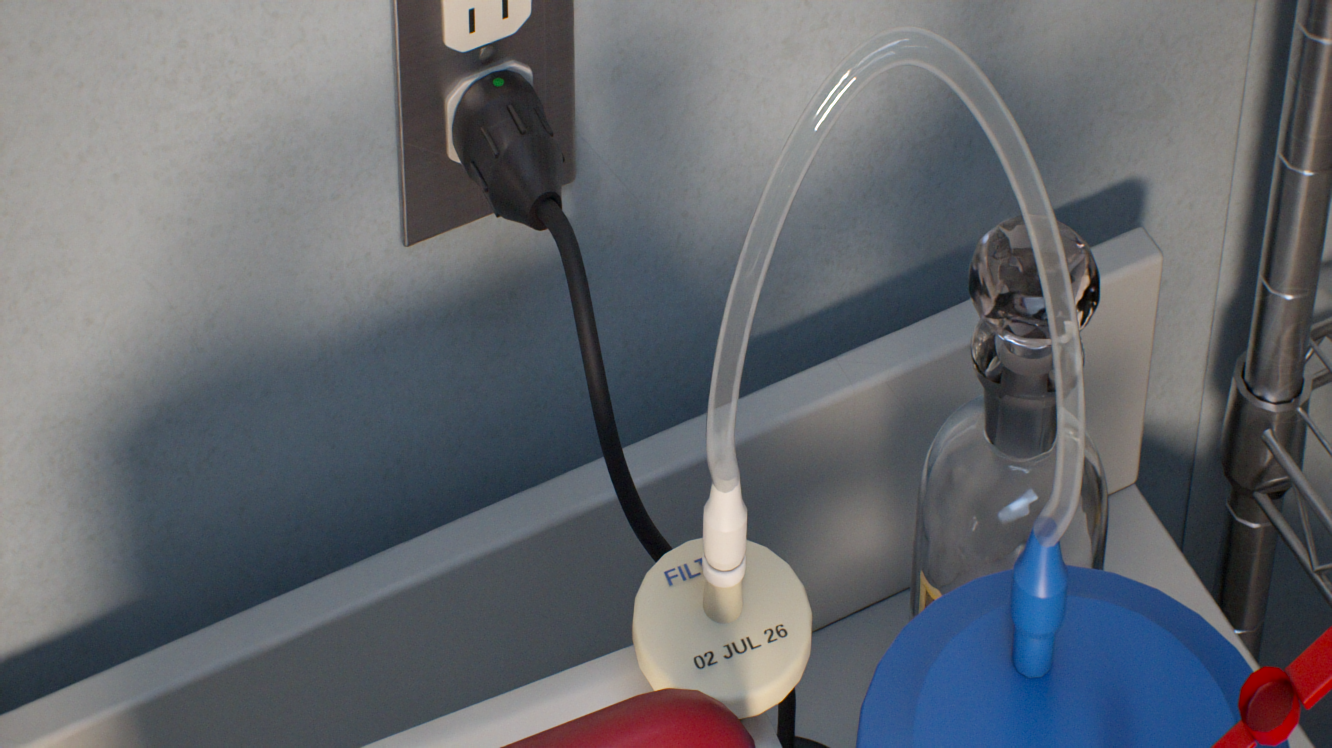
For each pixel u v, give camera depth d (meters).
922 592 1.103
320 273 1.096
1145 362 1.267
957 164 1.226
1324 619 1.514
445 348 1.143
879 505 1.231
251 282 1.083
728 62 1.140
